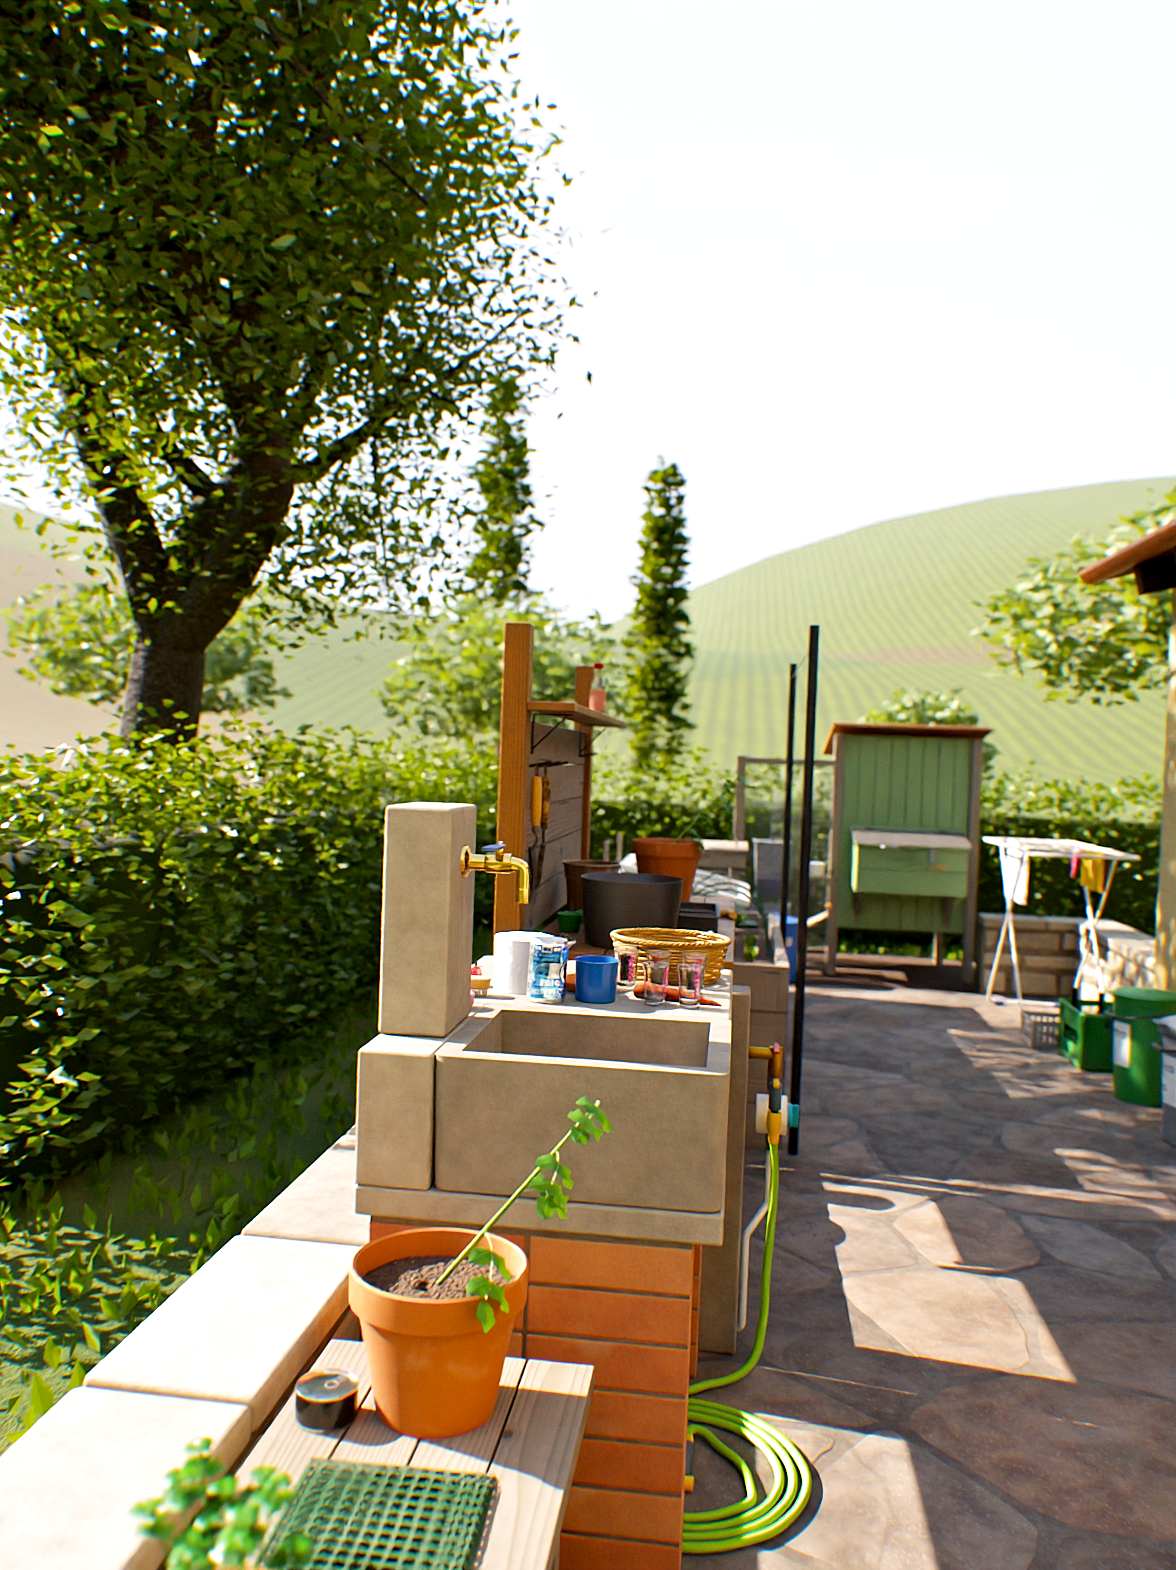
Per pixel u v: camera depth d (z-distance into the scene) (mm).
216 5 3712
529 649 2776
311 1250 2034
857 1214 3512
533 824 2915
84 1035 3087
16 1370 2486
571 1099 1759
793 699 5525
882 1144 4173
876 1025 6113
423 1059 1786
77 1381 2351
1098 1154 4136
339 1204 2248
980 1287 3033
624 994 2296
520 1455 1454
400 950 1891
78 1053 3522
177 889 4089
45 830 3505
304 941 4930
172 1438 1463
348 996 5651
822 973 7610
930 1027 6109
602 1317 1763
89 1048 3513
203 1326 1750
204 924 4131
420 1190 1795
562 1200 1435
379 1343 1478
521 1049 2122
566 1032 2112
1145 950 5940
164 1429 1482
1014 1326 2821
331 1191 2313
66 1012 3204
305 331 4500
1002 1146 4198
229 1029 4114
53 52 3834
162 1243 3081
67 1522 1294
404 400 5172
